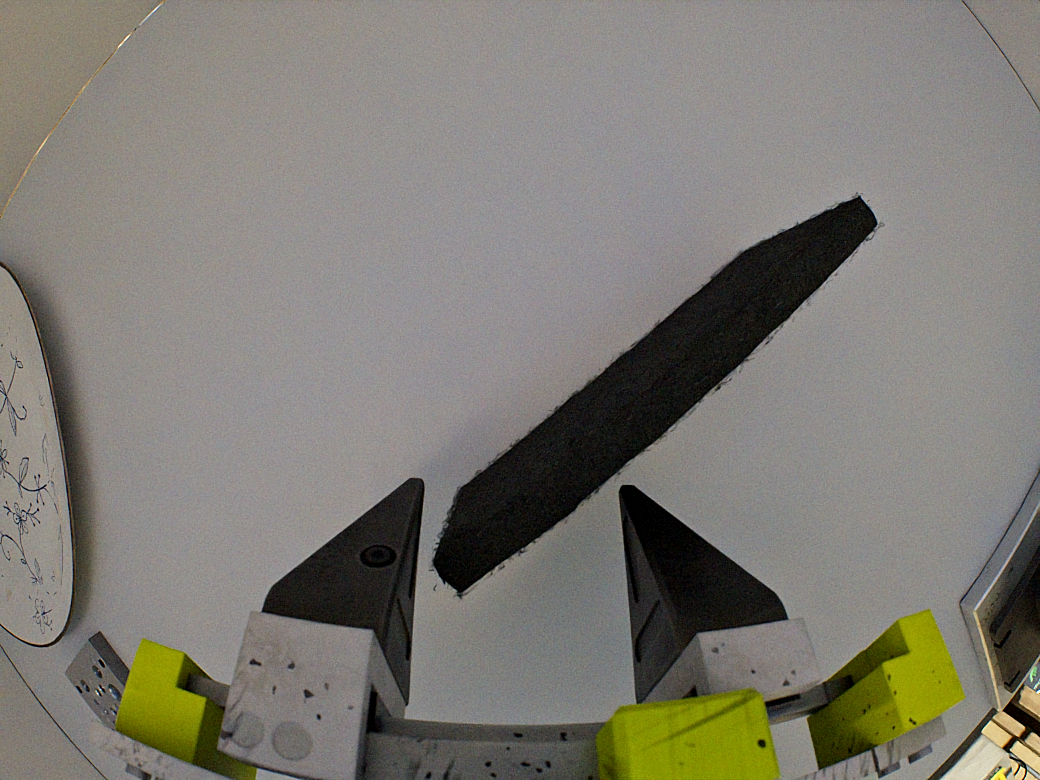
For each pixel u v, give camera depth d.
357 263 0.199
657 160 0.202
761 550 0.212
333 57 0.193
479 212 0.200
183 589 0.201
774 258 0.137
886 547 0.216
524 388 0.204
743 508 0.210
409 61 0.195
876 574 0.216
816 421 0.210
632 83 0.199
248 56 0.190
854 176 0.206
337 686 0.063
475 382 0.203
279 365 0.199
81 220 0.189
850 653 0.218
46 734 0.181
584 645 0.210
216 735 0.062
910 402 0.213
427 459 0.204
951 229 0.210
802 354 0.208
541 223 0.201
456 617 0.207
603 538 0.208
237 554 0.202
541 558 0.207
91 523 0.197
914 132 0.206
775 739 0.219
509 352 0.203
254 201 0.195
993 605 0.206
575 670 0.211
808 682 0.067
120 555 0.199
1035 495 0.213
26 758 0.144
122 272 0.192
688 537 0.115
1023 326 0.216
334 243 0.198
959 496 0.218
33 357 0.176
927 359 0.212
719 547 0.211
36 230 0.186
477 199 0.200
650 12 0.198
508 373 0.203
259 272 0.197
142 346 0.195
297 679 0.062
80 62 0.162
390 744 0.060
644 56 0.199
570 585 0.209
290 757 0.051
